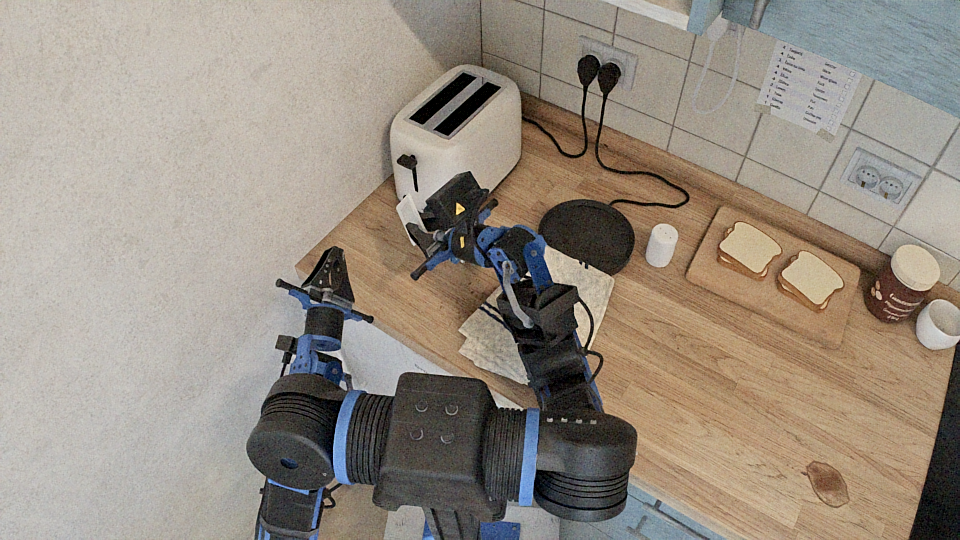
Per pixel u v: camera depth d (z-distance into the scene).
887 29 0.552
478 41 1.330
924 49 0.540
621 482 0.614
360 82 1.069
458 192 0.801
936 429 0.921
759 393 0.978
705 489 0.888
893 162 0.957
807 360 1.010
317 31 0.924
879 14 0.547
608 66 1.143
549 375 0.823
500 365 0.995
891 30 0.550
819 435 0.929
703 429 0.945
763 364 1.009
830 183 1.065
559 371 0.821
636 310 1.080
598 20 1.127
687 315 1.071
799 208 1.145
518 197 1.244
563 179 1.272
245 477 1.333
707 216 1.207
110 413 0.903
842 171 1.032
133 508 1.041
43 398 0.776
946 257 1.003
